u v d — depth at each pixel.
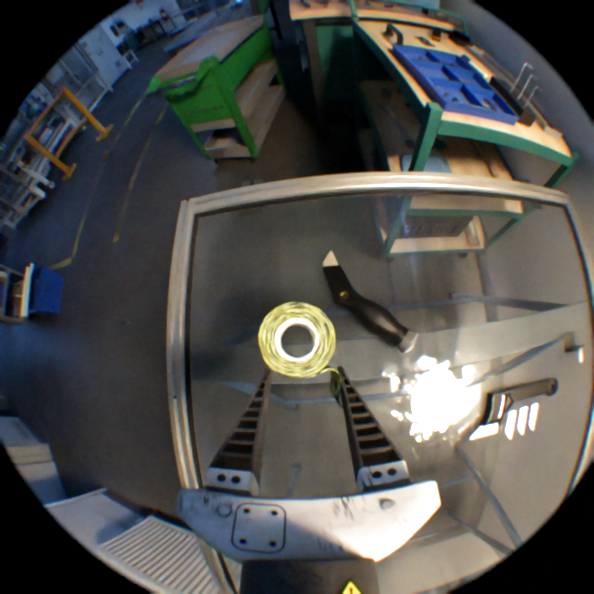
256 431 0.132
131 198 1.523
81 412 1.185
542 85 0.259
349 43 0.724
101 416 1.156
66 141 1.687
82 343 1.305
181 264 0.379
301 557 0.053
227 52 0.706
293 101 1.514
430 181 0.353
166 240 1.355
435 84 0.343
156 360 1.187
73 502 0.608
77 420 1.175
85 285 1.415
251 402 0.159
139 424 1.113
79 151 2.122
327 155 1.332
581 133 0.209
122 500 0.947
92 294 1.379
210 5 2.099
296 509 0.076
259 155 1.404
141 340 1.229
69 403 1.218
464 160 0.648
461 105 0.300
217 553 0.253
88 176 1.808
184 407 0.326
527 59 0.239
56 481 0.972
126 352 1.227
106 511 0.731
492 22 0.240
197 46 0.828
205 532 0.062
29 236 1.954
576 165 0.291
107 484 1.024
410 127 0.705
